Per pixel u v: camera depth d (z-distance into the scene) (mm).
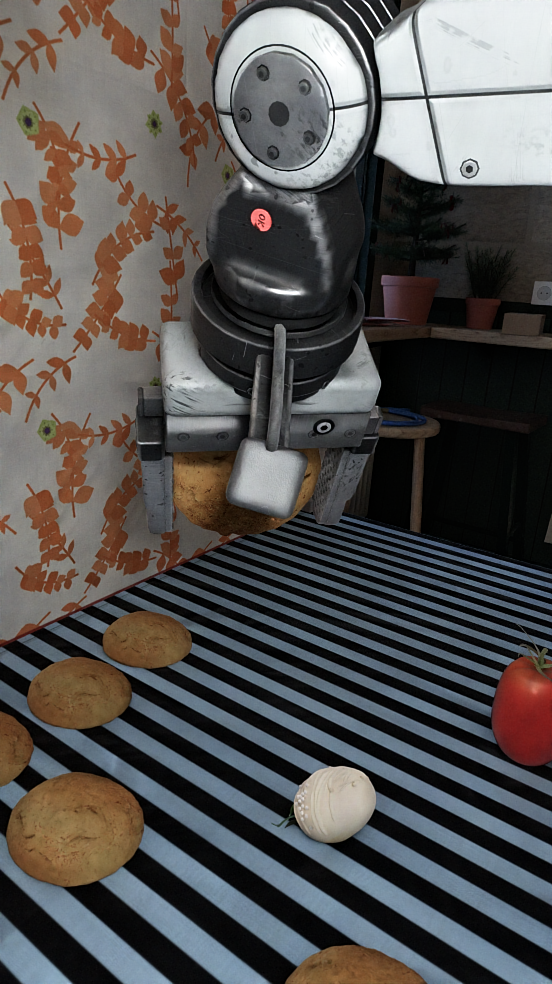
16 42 444
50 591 583
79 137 501
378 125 150
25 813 357
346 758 446
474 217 2431
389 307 2390
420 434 1936
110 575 642
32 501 544
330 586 701
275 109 144
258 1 136
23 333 500
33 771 417
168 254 606
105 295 557
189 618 617
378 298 2638
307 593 682
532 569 777
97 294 549
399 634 611
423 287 2315
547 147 135
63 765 424
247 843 373
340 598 675
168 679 522
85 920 323
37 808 356
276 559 761
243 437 235
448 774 437
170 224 599
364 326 2095
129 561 660
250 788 414
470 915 338
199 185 618
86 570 614
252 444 169
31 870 342
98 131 513
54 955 306
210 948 314
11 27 439
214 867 357
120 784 411
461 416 2258
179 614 623
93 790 369
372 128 146
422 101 138
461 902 345
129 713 478
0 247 469
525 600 696
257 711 489
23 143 465
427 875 360
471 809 408
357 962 285
